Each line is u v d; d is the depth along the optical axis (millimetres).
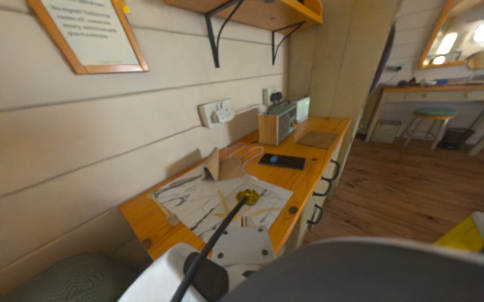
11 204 268
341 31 698
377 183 1381
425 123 1914
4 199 261
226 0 377
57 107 278
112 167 369
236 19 506
